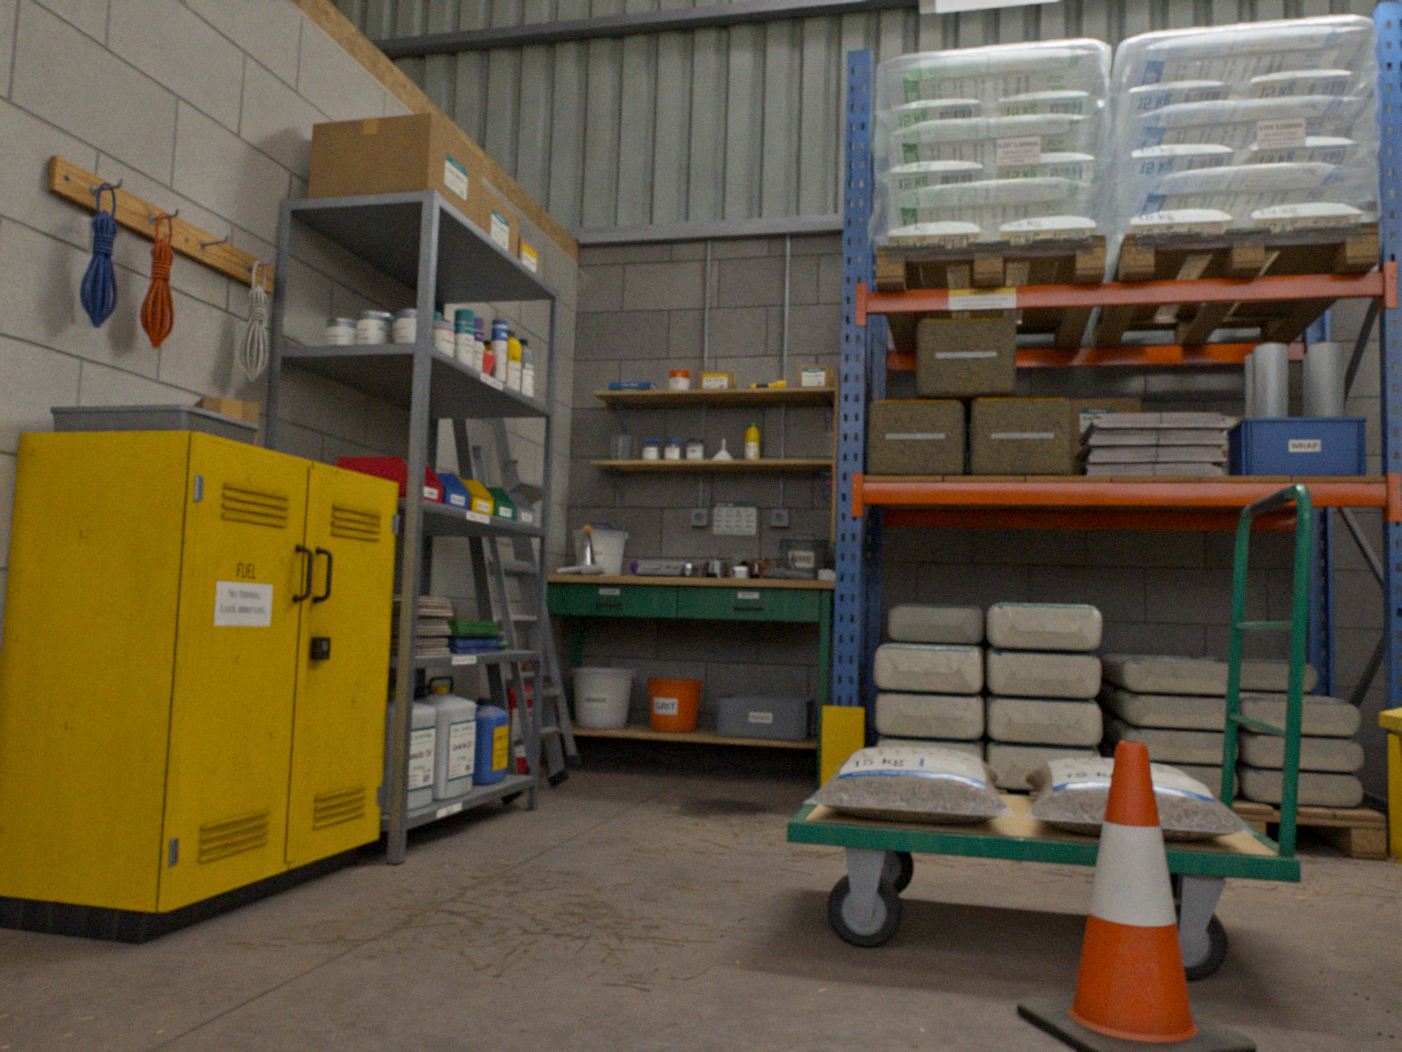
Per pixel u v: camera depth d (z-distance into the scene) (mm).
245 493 2492
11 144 2424
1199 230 3882
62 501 2403
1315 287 3871
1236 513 4759
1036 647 3913
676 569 4982
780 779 5033
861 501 4173
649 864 3188
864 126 4504
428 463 4257
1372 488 3774
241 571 2480
